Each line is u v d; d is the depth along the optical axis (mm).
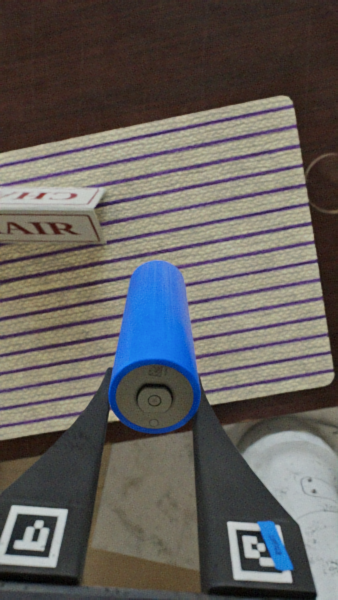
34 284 479
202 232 465
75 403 492
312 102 451
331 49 444
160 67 452
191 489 567
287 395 487
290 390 481
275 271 467
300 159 453
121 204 465
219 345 479
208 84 453
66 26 451
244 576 130
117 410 187
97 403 188
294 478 440
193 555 577
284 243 464
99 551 1330
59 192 441
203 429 181
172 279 270
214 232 465
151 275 270
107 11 448
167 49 450
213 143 455
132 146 458
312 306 470
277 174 456
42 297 480
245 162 456
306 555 139
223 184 459
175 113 457
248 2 442
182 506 570
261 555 136
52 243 471
